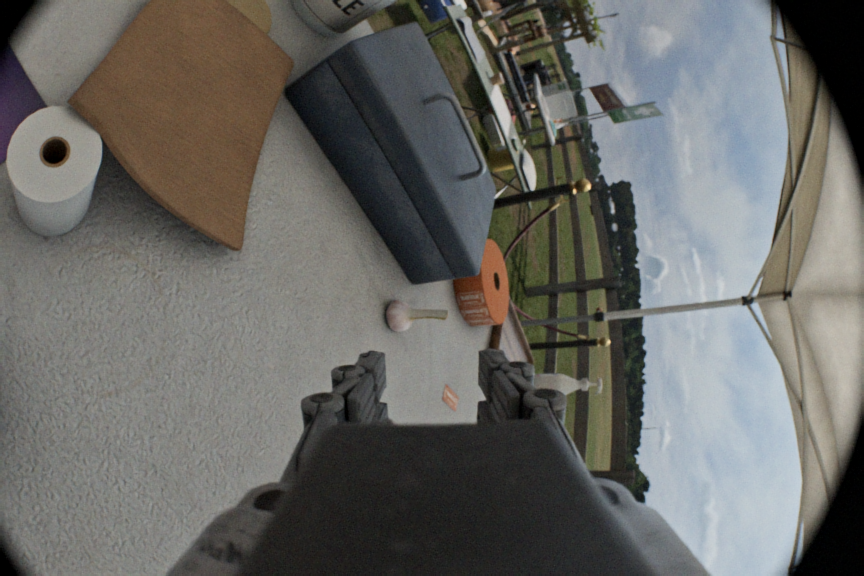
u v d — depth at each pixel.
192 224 0.177
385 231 0.373
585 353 3.147
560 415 0.095
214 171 0.206
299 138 0.290
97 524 0.115
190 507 0.170
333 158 0.317
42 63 0.095
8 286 0.096
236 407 0.215
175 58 0.174
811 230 0.782
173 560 0.147
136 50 0.147
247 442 0.218
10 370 0.094
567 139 6.235
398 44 0.286
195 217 0.179
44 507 0.091
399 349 0.393
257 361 0.236
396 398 0.378
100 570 0.105
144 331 0.167
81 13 0.107
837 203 0.571
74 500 0.108
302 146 0.292
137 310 0.164
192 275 0.199
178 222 0.191
